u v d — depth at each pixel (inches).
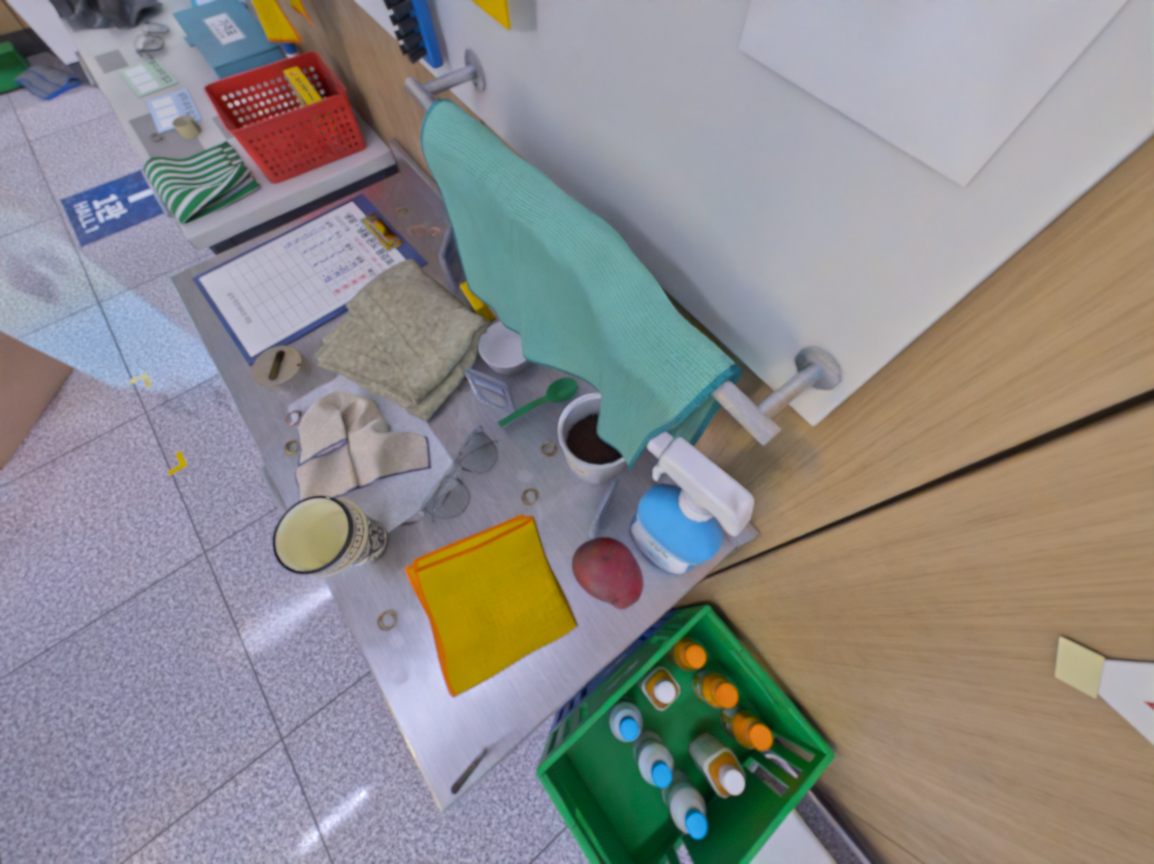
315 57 32.86
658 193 12.32
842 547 15.85
